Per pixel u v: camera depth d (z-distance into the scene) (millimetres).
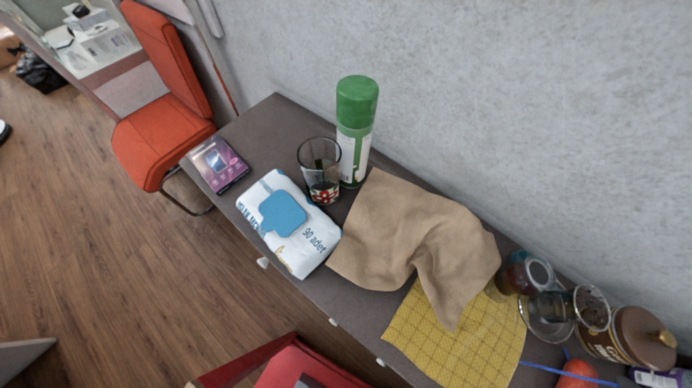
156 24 609
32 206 1232
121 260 1086
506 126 265
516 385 275
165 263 1091
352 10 288
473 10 202
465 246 333
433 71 281
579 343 298
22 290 975
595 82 175
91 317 936
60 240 1125
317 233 338
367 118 282
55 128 1610
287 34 405
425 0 223
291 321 984
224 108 1045
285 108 551
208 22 521
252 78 631
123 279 1037
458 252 333
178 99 1037
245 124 523
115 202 1265
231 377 342
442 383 278
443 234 344
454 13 215
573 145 223
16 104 1790
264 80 594
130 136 897
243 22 462
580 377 202
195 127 934
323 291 344
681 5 117
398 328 316
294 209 345
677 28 124
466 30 220
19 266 1037
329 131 512
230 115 1060
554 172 259
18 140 1539
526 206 324
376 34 294
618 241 253
